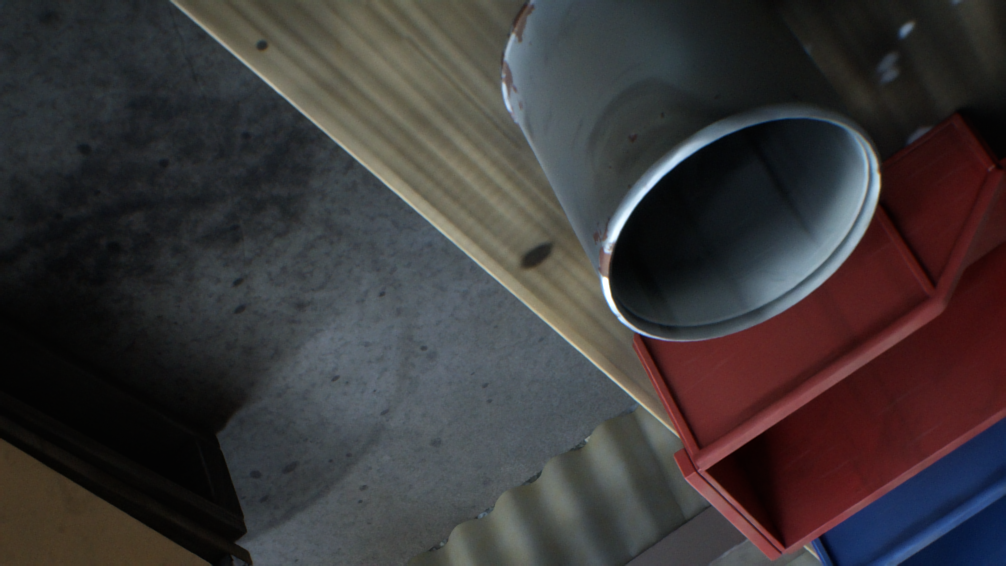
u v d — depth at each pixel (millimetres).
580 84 601
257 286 1928
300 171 1821
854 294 740
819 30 683
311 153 1807
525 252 726
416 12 614
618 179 582
